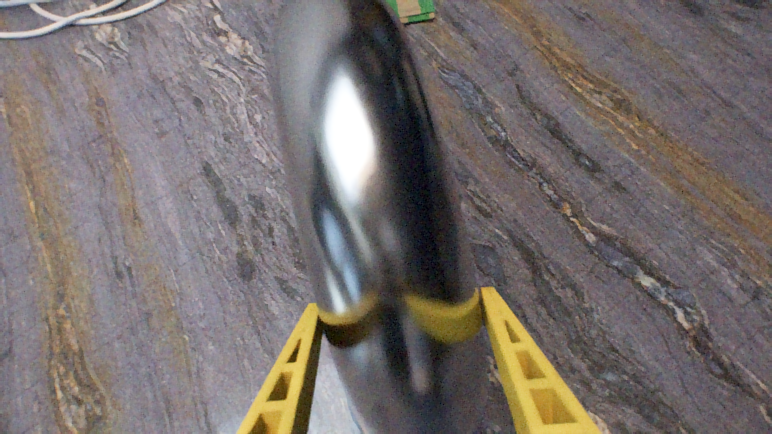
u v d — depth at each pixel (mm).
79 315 358
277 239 372
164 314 352
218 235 379
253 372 325
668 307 320
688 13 444
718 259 332
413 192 147
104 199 406
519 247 350
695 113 391
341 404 310
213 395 321
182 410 318
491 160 388
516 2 473
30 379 338
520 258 346
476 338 165
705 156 372
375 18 170
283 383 148
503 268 344
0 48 512
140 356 338
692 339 309
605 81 416
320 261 153
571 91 414
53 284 372
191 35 495
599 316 322
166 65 477
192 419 315
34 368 342
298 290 351
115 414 321
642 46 430
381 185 145
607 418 292
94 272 374
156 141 431
